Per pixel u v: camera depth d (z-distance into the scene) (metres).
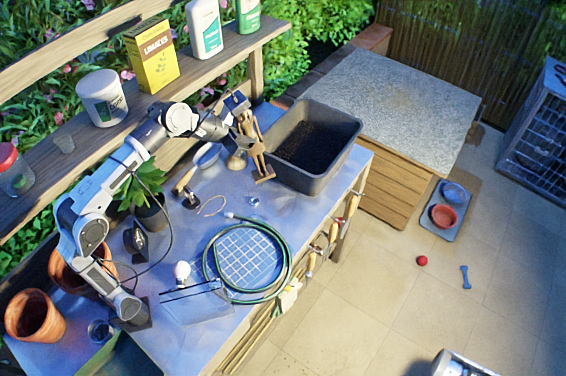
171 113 0.587
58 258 0.803
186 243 0.978
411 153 1.511
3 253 1.210
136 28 0.701
